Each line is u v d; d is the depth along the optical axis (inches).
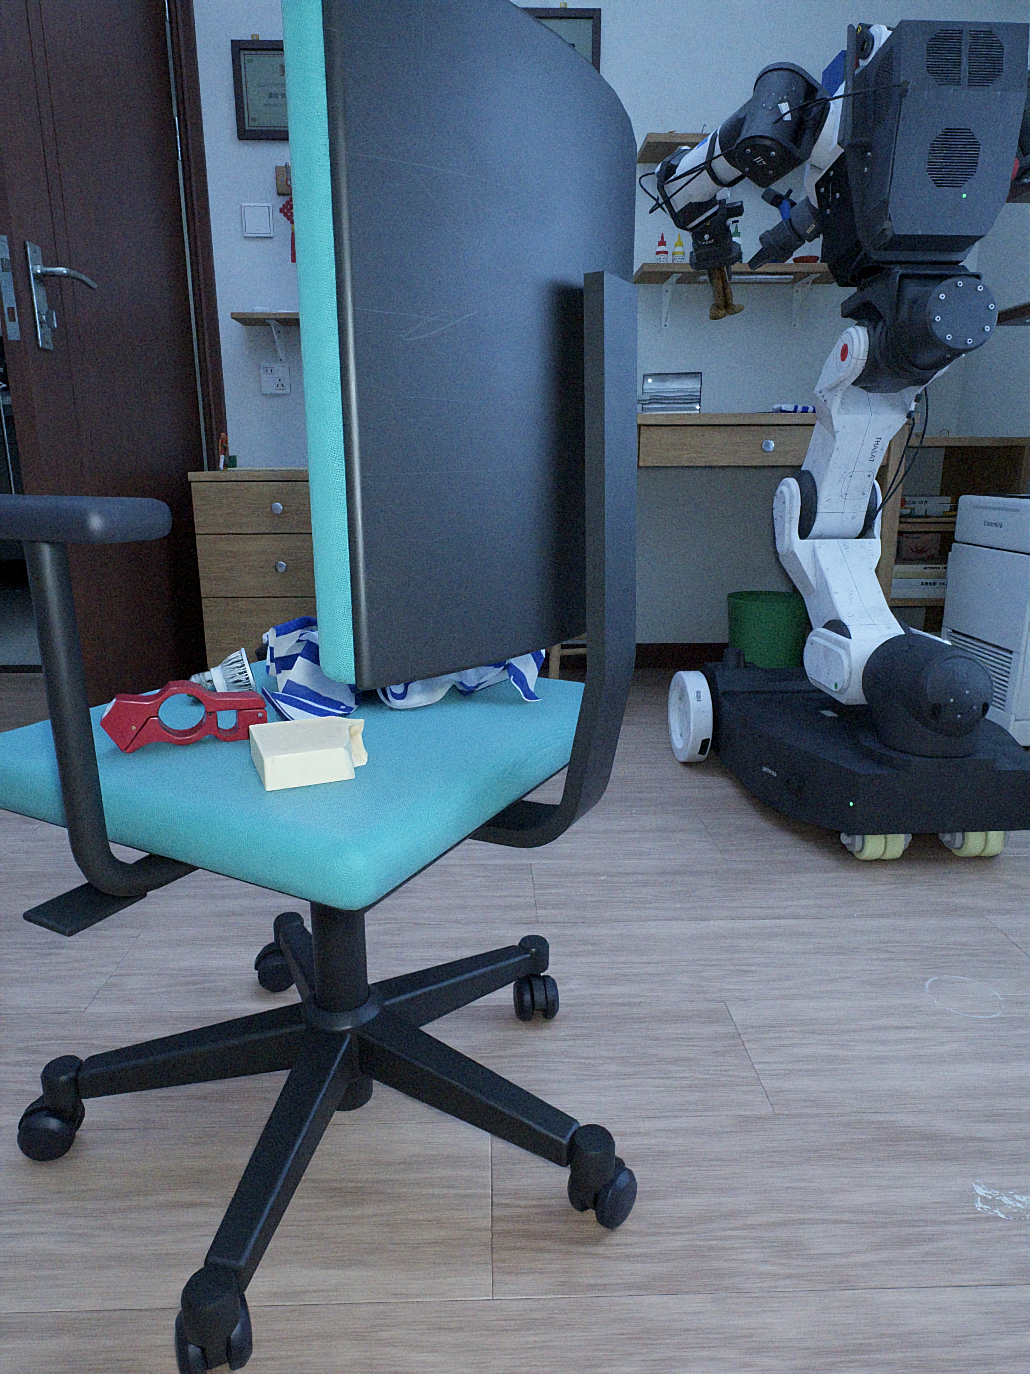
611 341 21.97
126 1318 26.50
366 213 17.00
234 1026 33.01
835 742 59.12
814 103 51.78
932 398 102.28
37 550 18.88
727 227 78.84
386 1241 29.09
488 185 18.89
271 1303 26.96
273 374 99.32
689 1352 25.44
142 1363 25.18
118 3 79.67
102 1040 39.25
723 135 59.64
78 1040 39.25
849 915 49.80
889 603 84.00
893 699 54.79
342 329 17.30
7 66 62.14
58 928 22.66
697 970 44.48
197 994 42.61
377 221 17.18
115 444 78.97
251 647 90.77
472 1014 41.00
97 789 21.06
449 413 19.18
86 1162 32.41
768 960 45.35
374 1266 28.19
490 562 20.90
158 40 88.66
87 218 73.82
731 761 68.31
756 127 55.85
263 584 89.16
